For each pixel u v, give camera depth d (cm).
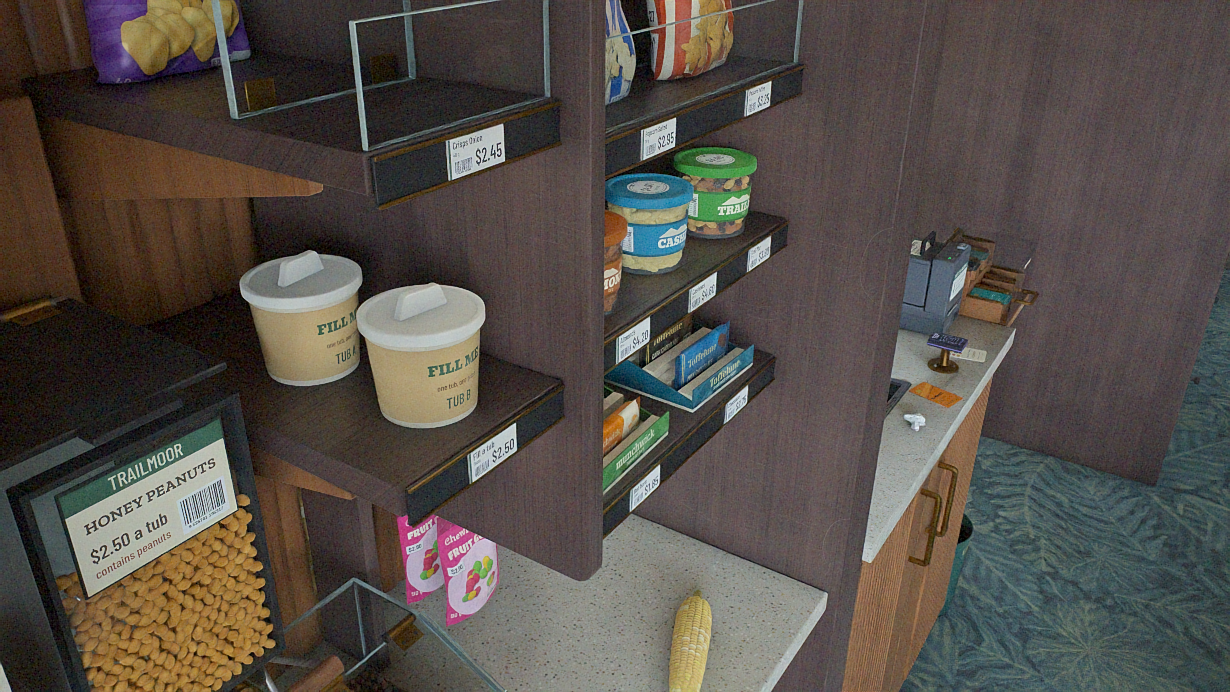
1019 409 328.8
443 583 124.2
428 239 84.6
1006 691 234.8
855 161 107.9
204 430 63.7
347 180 58.2
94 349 67.1
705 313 127.3
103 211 84.6
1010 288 220.8
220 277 96.4
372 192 57.9
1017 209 304.8
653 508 146.1
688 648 117.2
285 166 61.0
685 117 87.1
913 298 204.4
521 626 126.5
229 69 62.4
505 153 66.8
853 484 124.1
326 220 91.6
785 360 122.9
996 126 299.2
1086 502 305.2
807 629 128.1
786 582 134.6
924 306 204.8
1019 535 289.9
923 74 102.7
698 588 133.4
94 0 71.5
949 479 200.7
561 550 90.1
